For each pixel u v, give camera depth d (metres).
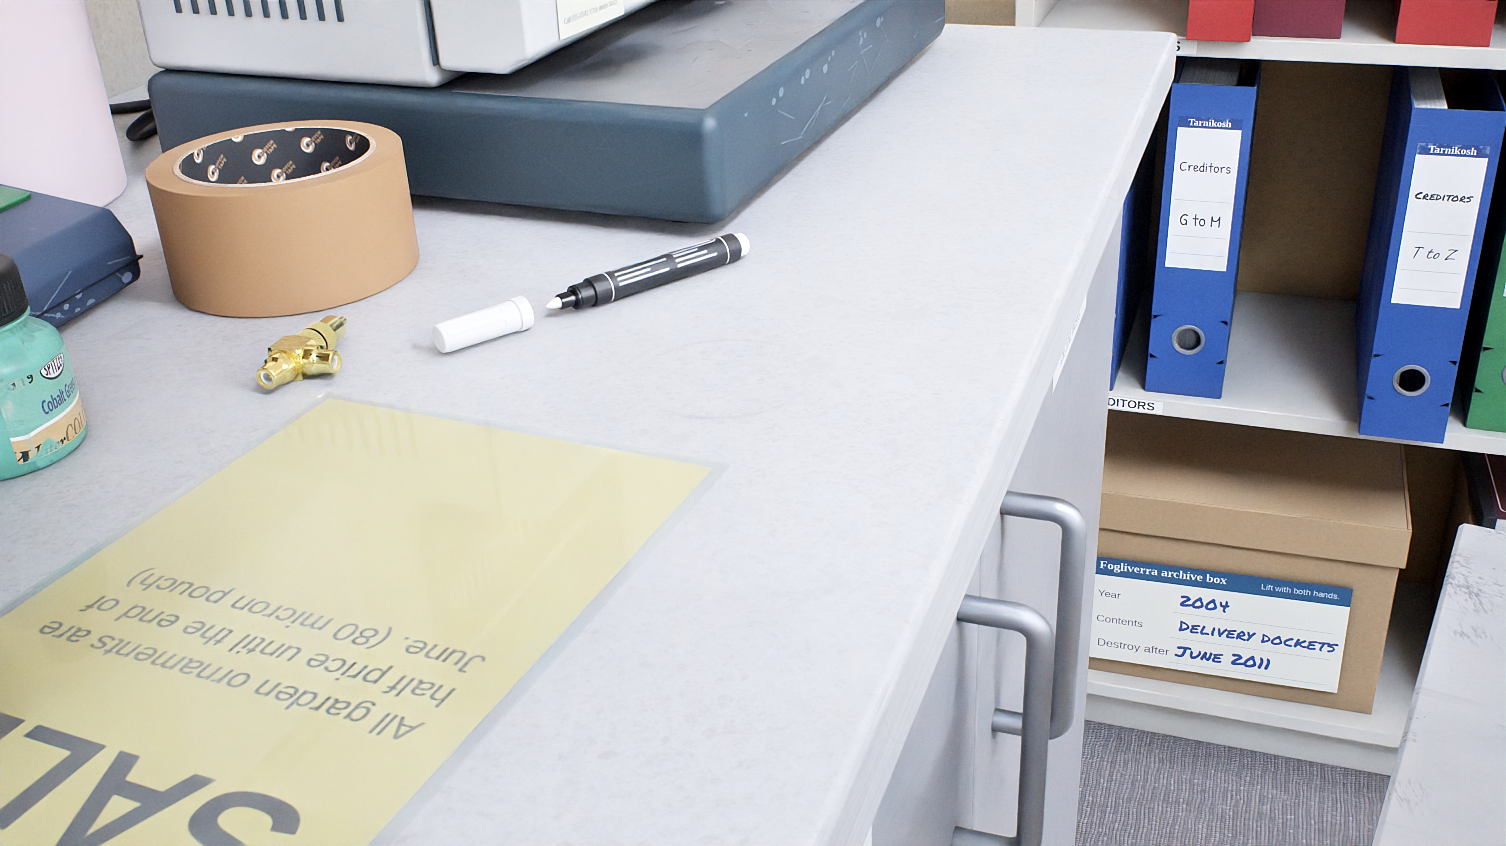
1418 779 0.379
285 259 0.563
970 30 0.951
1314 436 1.667
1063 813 1.104
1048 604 0.853
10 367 0.453
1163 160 1.690
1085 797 1.605
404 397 0.506
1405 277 1.328
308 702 0.356
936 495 0.434
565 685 0.360
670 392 0.501
